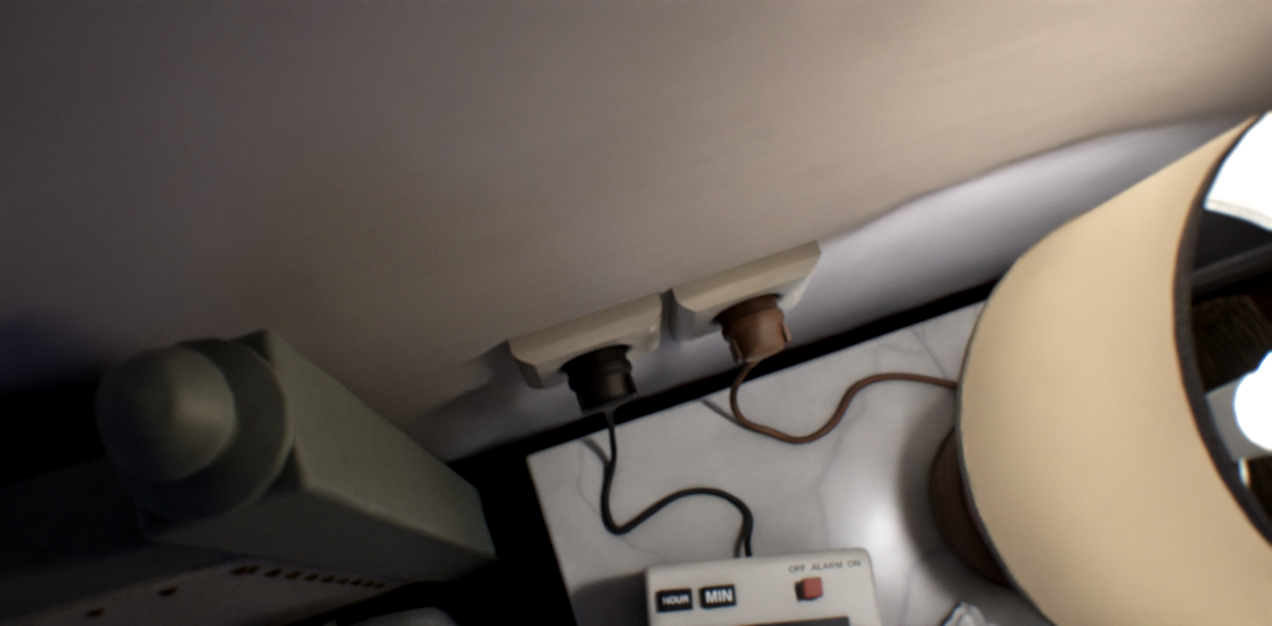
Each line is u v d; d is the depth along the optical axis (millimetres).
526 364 569
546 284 495
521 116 333
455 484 675
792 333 789
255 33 249
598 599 706
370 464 435
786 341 594
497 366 602
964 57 405
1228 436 434
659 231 478
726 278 569
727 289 569
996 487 448
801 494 725
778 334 591
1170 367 323
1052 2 383
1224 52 503
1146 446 339
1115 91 504
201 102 268
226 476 324
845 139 446
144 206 306
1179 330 317
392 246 395
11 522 371
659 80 341
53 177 276
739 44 336
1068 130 539
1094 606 415
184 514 323
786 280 577
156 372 290
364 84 286
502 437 796
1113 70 475
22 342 364
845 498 723
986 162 544
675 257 521
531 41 294
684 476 729
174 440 292
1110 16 413
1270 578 313
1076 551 403
